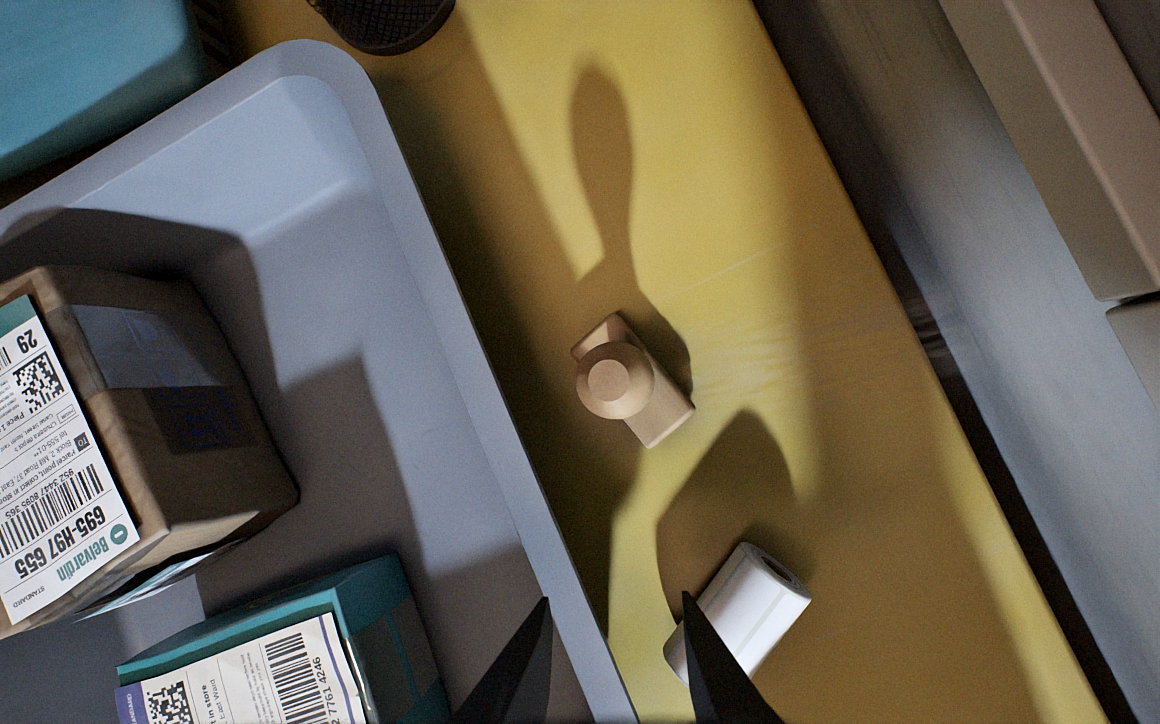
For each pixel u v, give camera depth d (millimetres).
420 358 341
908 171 279
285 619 289
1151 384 158
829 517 302
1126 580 252
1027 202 204
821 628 301
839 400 302
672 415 300
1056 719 280
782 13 346
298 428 356
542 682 144
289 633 286
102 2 328
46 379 279
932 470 293
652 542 319
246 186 330
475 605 332
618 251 325
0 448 285
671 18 322
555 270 332
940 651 290
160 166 302
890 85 260
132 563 282
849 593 299
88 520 273
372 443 346
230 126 296
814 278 305
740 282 312
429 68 349
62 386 278
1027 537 334
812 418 304
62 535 276
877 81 270
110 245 335
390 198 270
